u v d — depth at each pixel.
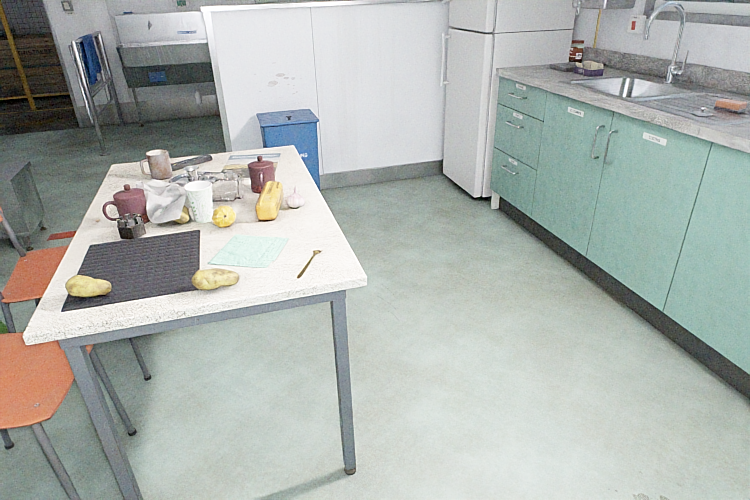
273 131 3.134
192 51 5.322
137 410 1.867
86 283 1.138
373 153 3.804
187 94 5.911
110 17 5.360
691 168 1.833
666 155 1.931
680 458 1.616
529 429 1.740
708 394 1.858
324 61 3.408
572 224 2.557
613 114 2.169
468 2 3.124
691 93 2.214
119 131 5.562
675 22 2.460
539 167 2.757
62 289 1.210
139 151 4.851
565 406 1.828
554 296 2.459
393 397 1.893
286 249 1.362
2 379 1.365
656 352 2.074
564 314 2.326
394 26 3.433
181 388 1.965
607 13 2.876
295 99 3.467
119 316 1.104
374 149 3.792
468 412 1.817
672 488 1.522
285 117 3.230
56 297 1.179
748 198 1.642
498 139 3.132
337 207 3.505
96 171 4.352
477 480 1.568
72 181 4.141
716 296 1.816
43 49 7.213
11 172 2.950
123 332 1.156
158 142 5.115
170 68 5.369
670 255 1.988
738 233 1.695
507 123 2.927
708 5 2.301
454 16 3.334
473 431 1.740
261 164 1.700
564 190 2.576
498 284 2.570
